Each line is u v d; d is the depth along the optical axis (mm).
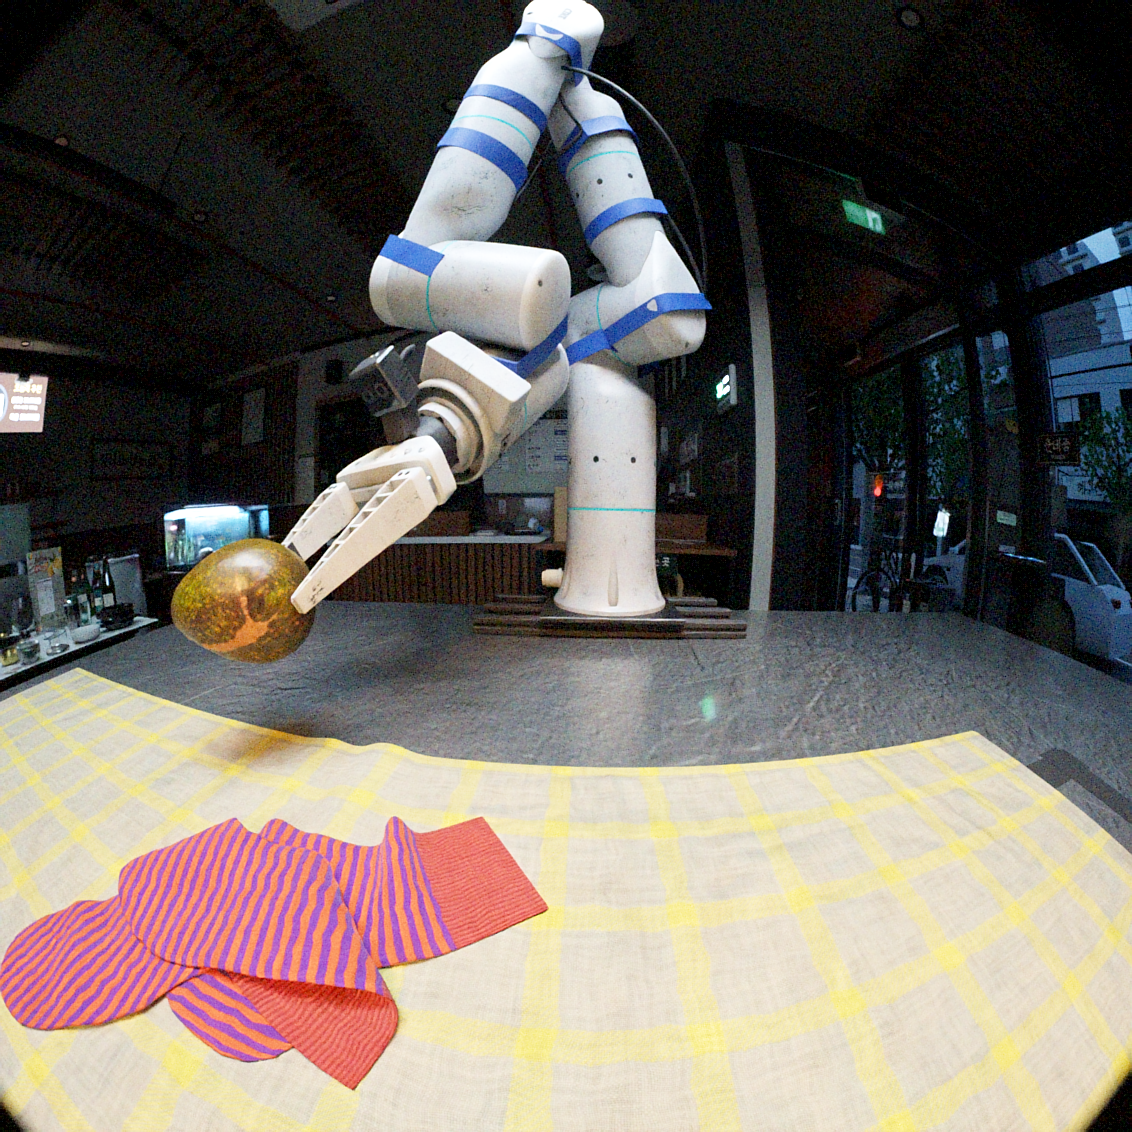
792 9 396
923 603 1790
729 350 1489
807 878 145
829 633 524
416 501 262
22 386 1318
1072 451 770
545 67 253
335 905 119
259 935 96
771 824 185
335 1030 80
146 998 54
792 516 1359
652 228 392
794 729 281
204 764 205
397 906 130
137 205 889
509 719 314
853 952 100
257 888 116
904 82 457
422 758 253
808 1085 58
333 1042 75
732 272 1316
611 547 518
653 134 1336
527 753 268
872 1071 52
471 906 143
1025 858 95
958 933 84
